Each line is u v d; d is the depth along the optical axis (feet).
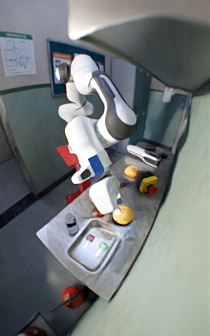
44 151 4.122
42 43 2.212
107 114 0.883
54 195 4.876
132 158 2.274
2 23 1.197
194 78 0.591
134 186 1.665
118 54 0.380
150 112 7.899
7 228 3.346
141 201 1.444
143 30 0.190
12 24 1.357
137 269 0.626
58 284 2.205
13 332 1.013
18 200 4.485
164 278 0.247
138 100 5.971
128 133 0.930
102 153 1.055
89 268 0.807
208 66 0.306
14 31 1.495
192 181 0.493
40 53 2.358
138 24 0.167
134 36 0.230
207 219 0.220
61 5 1.781
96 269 0.796
